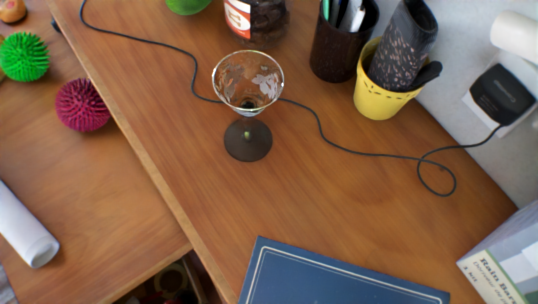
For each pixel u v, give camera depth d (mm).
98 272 590
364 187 547
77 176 652
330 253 507
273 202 532
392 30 478
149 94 595
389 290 486
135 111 582
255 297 476
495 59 457
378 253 510
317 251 507
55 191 639
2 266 583
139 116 578
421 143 579
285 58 634
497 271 440
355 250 510
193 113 584
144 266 597
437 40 524
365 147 573
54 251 596
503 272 432
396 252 511
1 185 603
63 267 591
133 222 624
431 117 599
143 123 574
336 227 521
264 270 490
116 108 583
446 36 508
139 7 665
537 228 359
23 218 575
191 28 651
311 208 531
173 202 527
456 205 541
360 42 538
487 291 474
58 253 599
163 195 531
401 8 453
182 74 613
